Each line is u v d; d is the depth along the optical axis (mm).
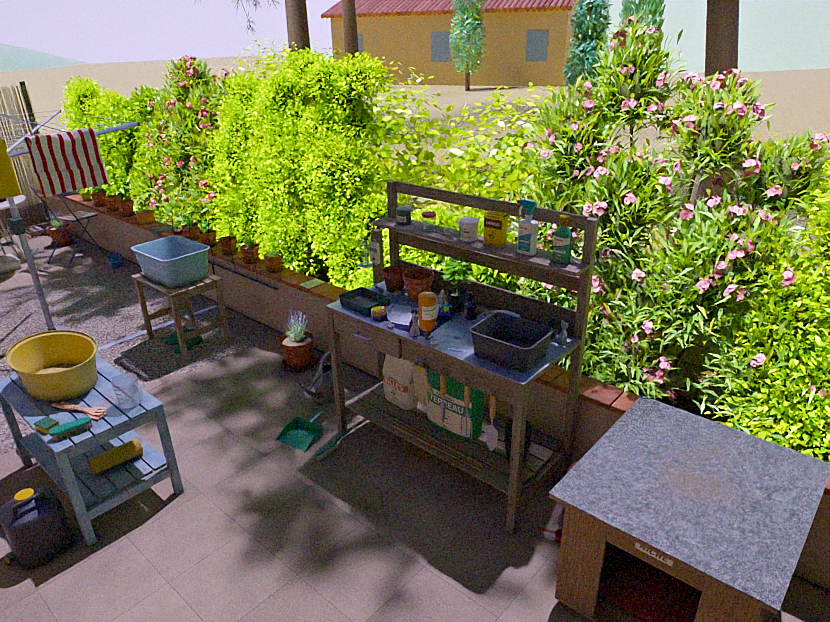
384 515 2943
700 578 1935
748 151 2803
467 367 2675
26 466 3312
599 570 2223
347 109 4428
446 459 3018
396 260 3482
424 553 2723
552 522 2878
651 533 1991
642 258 3268
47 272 6142
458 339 2825
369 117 4706
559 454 3061
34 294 5612
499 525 2868
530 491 2856
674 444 2414
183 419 3719
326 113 4551
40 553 2671
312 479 3193
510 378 2498
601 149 3340
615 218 3037
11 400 2932
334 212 4675
